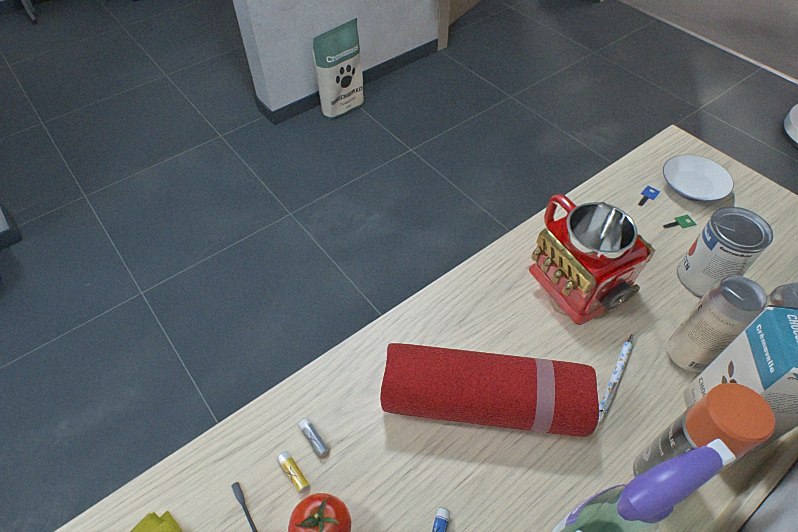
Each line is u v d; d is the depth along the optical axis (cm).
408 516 59.0
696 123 239.8
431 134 238.2
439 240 200.5
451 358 61.8
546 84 259.8
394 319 74.5
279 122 244.5
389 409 61.8
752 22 291.5
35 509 144.8
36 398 164.5
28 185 222.5
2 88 265.3
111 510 59.9
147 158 231.6
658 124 239.8
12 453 154.2
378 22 244.9
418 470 62.0
